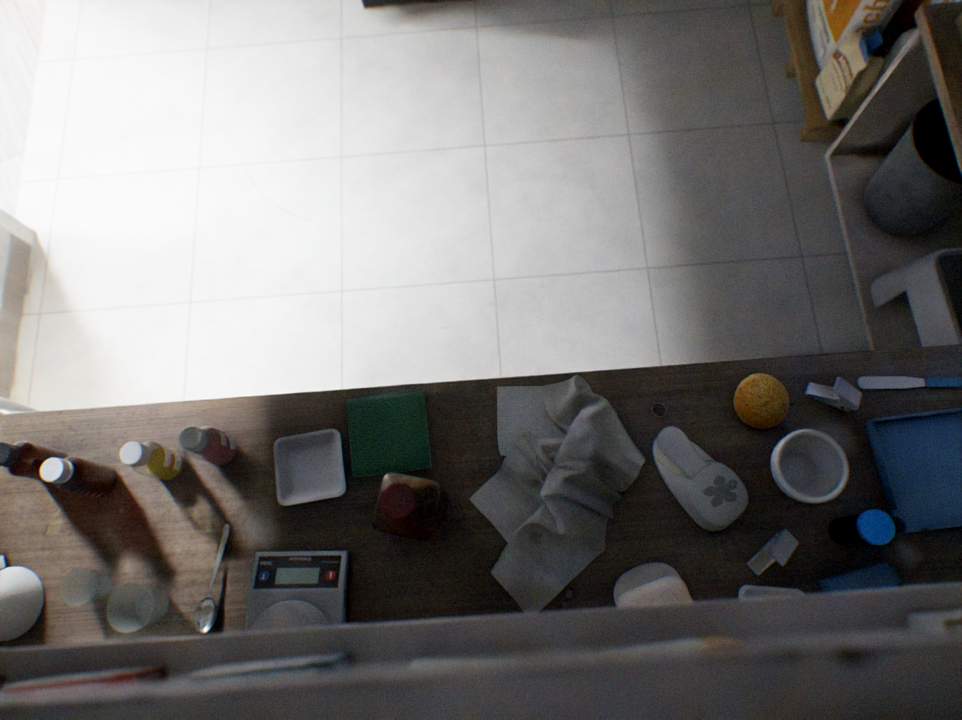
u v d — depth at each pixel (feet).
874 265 6.202
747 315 6.379
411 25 7.446
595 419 3.087
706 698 0.787
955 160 6.037
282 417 3.204
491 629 1.740
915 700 0.779
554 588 2.925
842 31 6.317
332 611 2.846
